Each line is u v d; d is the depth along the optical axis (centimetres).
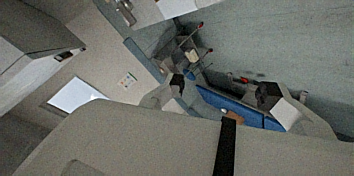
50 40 41.3
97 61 155.8
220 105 205.9
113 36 156.9
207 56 224.8
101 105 7.6
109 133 6.1
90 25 139.2
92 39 144.9
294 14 87.5
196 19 171.2
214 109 251.6
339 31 74.7
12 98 41.6
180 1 49.2
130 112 6.9
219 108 223.4
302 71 115.4
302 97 129.5
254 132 5.1
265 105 8.1
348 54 79.3
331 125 133.5
